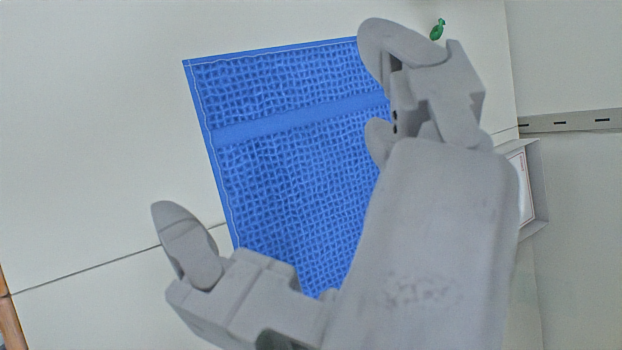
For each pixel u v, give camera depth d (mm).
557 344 651
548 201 604
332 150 422
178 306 124
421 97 131
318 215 415
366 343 90
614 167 521
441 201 99
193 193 349
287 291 122
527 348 634
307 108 404
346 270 437
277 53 384
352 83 432
